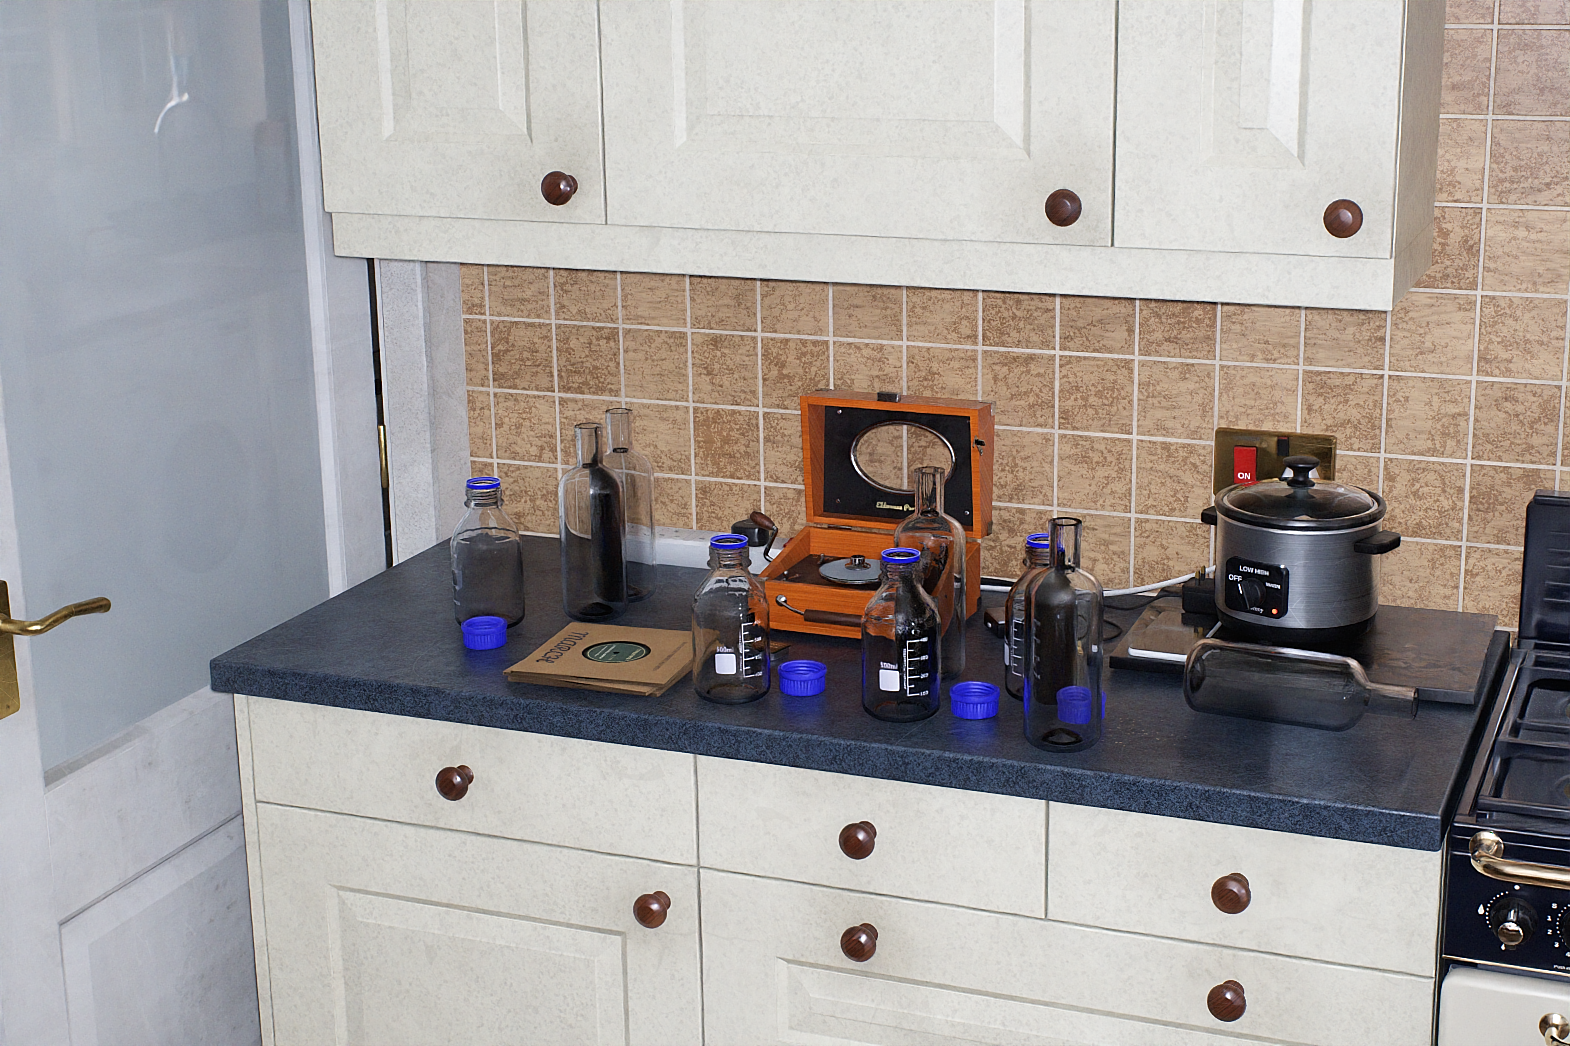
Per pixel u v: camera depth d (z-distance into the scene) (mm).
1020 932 2534
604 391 3219
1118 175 2555
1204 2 2478
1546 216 2710
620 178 2775
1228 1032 2477
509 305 3241
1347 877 2382
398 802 2797
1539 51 2669
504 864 2762
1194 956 2466
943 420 2935
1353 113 2447
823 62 2647
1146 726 2546
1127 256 2594
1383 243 2469
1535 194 2708
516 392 3273
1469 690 2580
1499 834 2282
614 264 2829
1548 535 2759
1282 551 2672
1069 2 2528
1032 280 2641
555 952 2768
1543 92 2678
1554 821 2323
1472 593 2849
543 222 2850
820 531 2981
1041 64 2556
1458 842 2299
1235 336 2878
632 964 2731
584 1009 2772
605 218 2800
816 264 2732
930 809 2537
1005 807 2504
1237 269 2553
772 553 3100
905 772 2503
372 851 2829
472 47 2805
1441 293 2776
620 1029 2769
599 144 2775
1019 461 3022
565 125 2785
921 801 2539
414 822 2796
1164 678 2694
